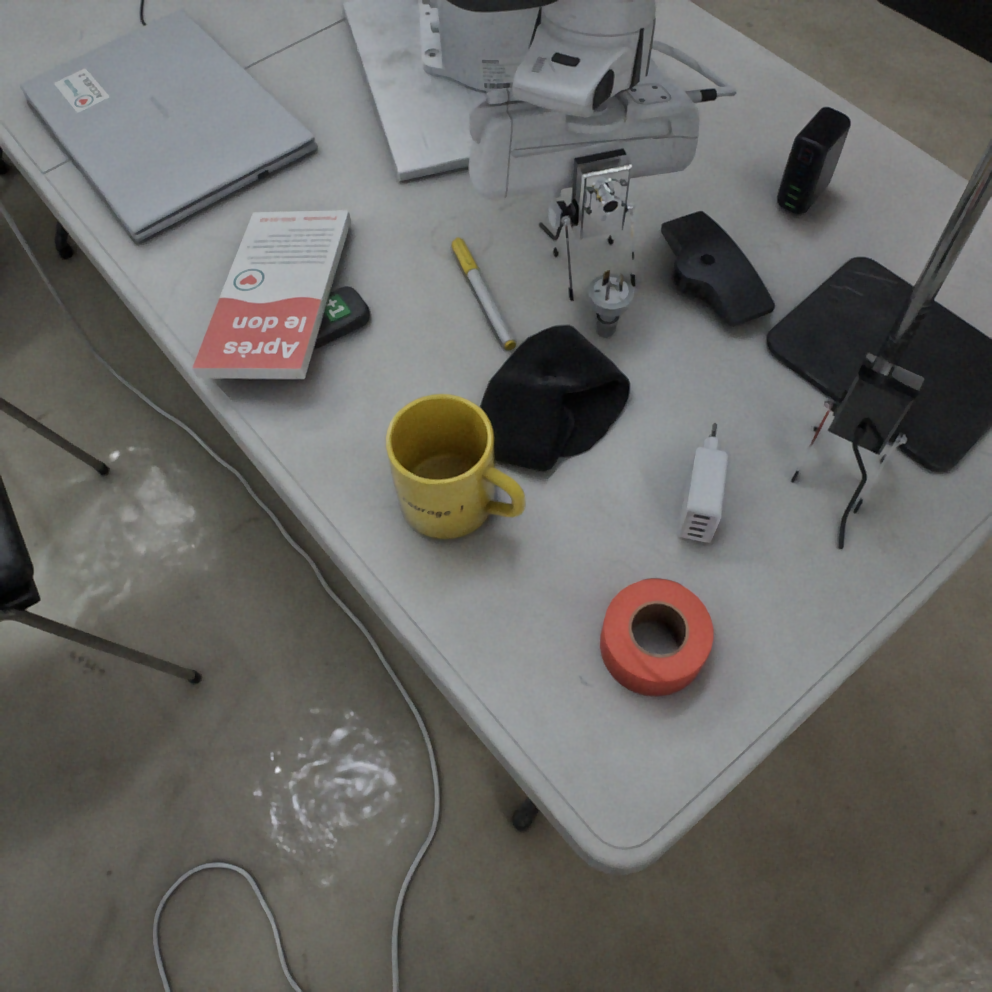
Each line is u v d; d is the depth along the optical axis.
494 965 1.253
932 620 1.483
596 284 0.799
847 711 1.414
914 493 0.757
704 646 0.660
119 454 1.666
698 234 0.860
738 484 0.764
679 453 0.779
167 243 0.908
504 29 0.932
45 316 1.830
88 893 1.305
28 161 0.977
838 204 0.917
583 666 0.692
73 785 1.381
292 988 1.242
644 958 1.254
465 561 0.735
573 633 0.704
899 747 1.385
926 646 1.462
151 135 0.957
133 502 1.618
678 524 0.747
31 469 1.655
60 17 1.105
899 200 0.920
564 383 0.781
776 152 0.955
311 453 0.786
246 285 0.846
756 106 0.991
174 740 1.413
